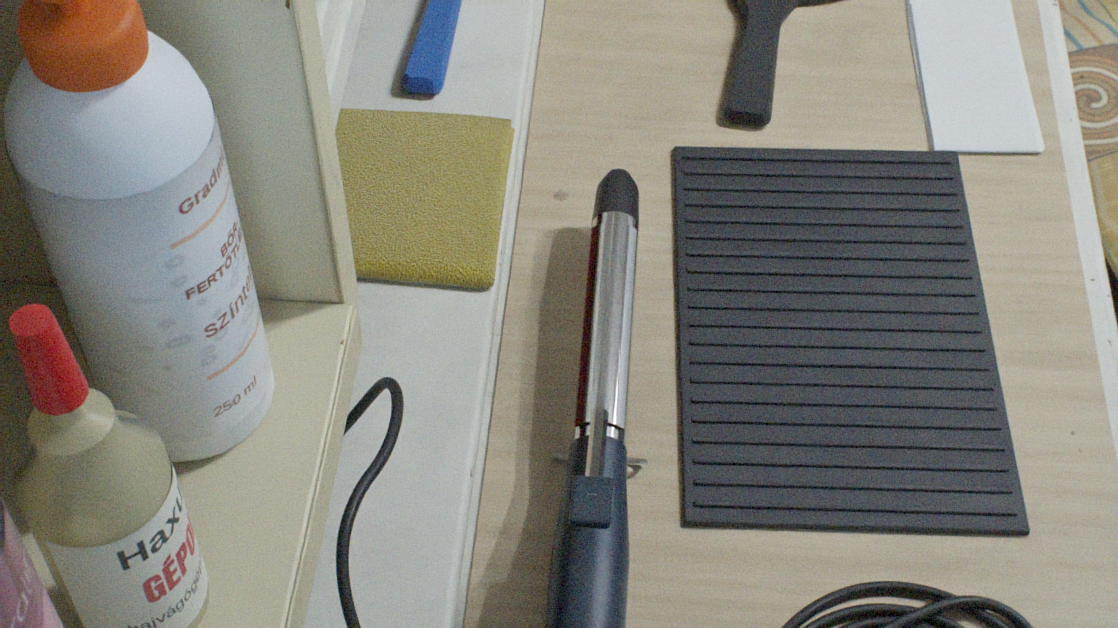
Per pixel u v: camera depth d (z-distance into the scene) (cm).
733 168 88.0
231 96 40.7
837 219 85.6
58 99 34.2
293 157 42.2
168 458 36.1
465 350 78.3
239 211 44.0
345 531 63.9
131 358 39.3
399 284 81.0
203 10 38.6
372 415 75.8
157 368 39.6
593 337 75.5
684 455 75.7
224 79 40.3
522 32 93.6
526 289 82.8
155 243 36.3
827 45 95.3
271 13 38.5
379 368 77.6
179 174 35.5
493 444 76.5
